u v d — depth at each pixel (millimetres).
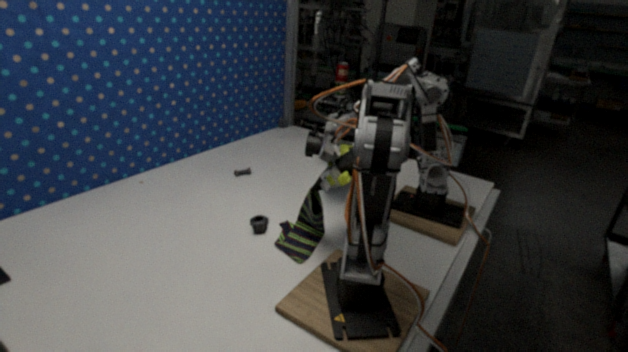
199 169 1295
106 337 642
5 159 899
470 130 4951
